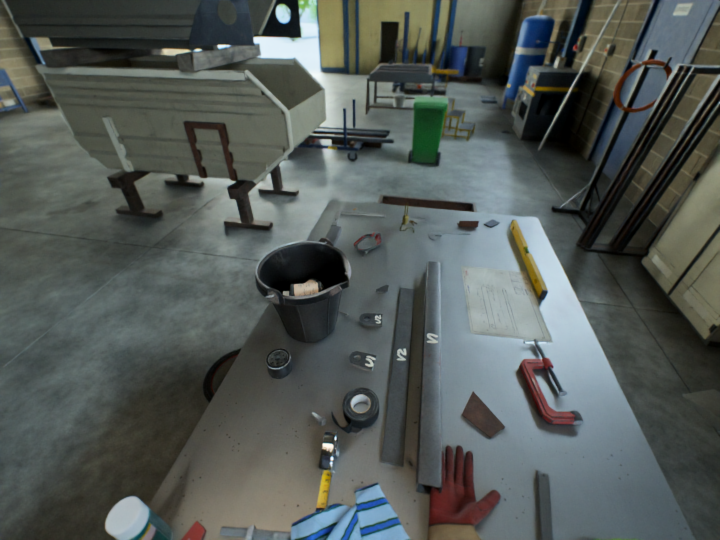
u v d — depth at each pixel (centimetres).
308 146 506.2
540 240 174.9
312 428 94.8
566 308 134.1
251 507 79.5
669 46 371.9
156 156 313.3
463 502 78.9
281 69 342.7
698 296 232.1
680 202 257.7
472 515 73.5
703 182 239.5
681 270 249.2
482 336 122.3
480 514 74.5
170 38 252.1
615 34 474.8
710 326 220.5
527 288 143.8
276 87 354.3
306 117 308.5
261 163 297.3
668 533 75.7
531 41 697.9
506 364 112.4
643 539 74.9
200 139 295.6
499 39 1144.4
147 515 66.0
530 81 581.5
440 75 1130.1
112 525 61.9
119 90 283.1
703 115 230.1
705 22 325.7
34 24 261.5
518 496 81.5
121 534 61.4
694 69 211.2
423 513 78.7
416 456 88.9
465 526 72.1
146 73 265.9
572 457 88.8
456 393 103.7
